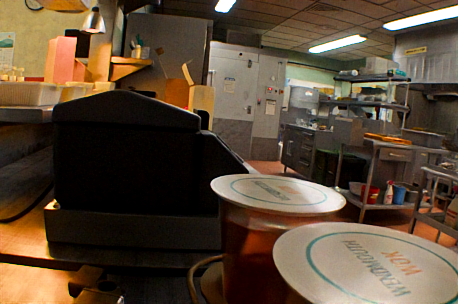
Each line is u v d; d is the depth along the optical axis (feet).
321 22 18.479
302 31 21.504
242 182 0.763
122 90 1.141
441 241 9.115
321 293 0.305
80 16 9.507
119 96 1.136
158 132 1.194
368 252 0.413
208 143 1.241
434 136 10.026
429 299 0.287
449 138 16.079
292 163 16.908
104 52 6.447
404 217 11.621
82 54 8.322
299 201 0.645
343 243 0.442
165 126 1.197
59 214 1.121
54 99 2.375
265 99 21.147
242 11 18.480
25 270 0.907
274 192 0.699
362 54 25.610
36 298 0.779
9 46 9.125
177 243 1.241
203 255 1.236
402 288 0.314
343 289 0.314
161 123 1.189
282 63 20.866
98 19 5.340
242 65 20.263
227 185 0.720
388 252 0.415
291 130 17.284
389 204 10.401
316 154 14.725
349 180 13.130
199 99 5.120
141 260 1.132
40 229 1.229
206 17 20.646
